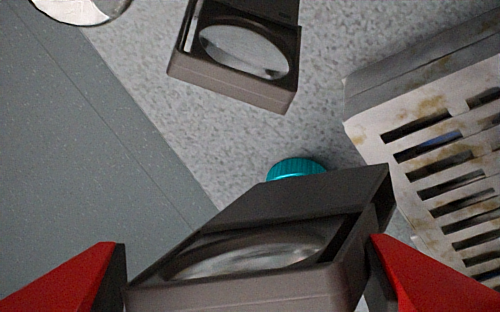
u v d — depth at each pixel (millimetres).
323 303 144
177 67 273
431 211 428
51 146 1649
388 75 358
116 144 1629
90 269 153
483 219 428
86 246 1838
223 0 302
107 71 1513
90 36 377
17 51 1503
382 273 153
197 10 306
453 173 367
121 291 157
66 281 146
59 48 1490
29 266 1902
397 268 148
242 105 395
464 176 412
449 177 369
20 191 1742
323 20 360
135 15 368
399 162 367
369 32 362
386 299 143
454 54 341
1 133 1639
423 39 362
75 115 1590
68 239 1828
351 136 359
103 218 1773
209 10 296
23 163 1687
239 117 400
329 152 409
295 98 389
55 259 1877
